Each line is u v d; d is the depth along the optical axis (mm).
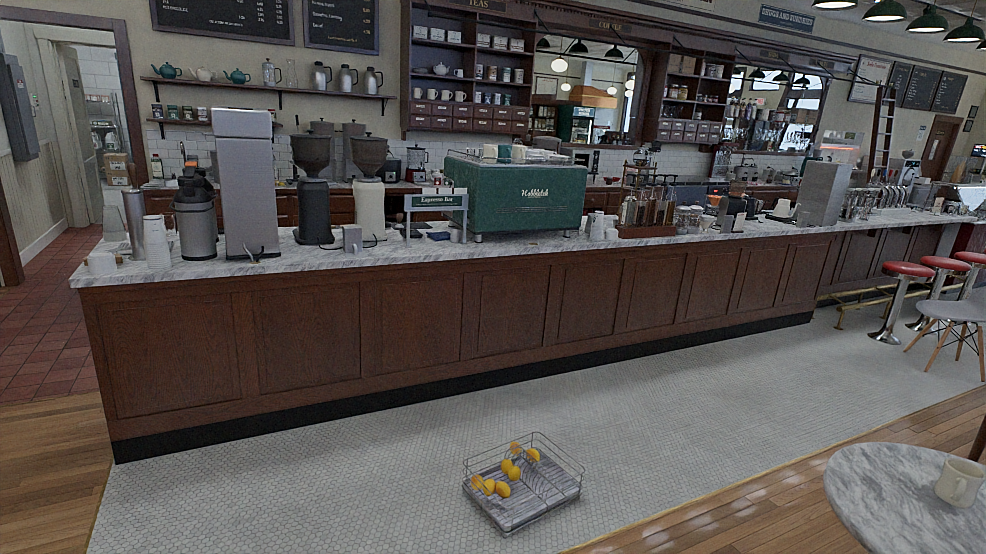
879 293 5603
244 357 2438
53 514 2046
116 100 9044
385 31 4937
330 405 2731
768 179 7549
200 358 2352
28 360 3148
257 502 2179
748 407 3197
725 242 3761
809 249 4315
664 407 3129
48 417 2630
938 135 10280
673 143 7068
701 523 2238
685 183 6521
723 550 2103
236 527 2046
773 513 2326
